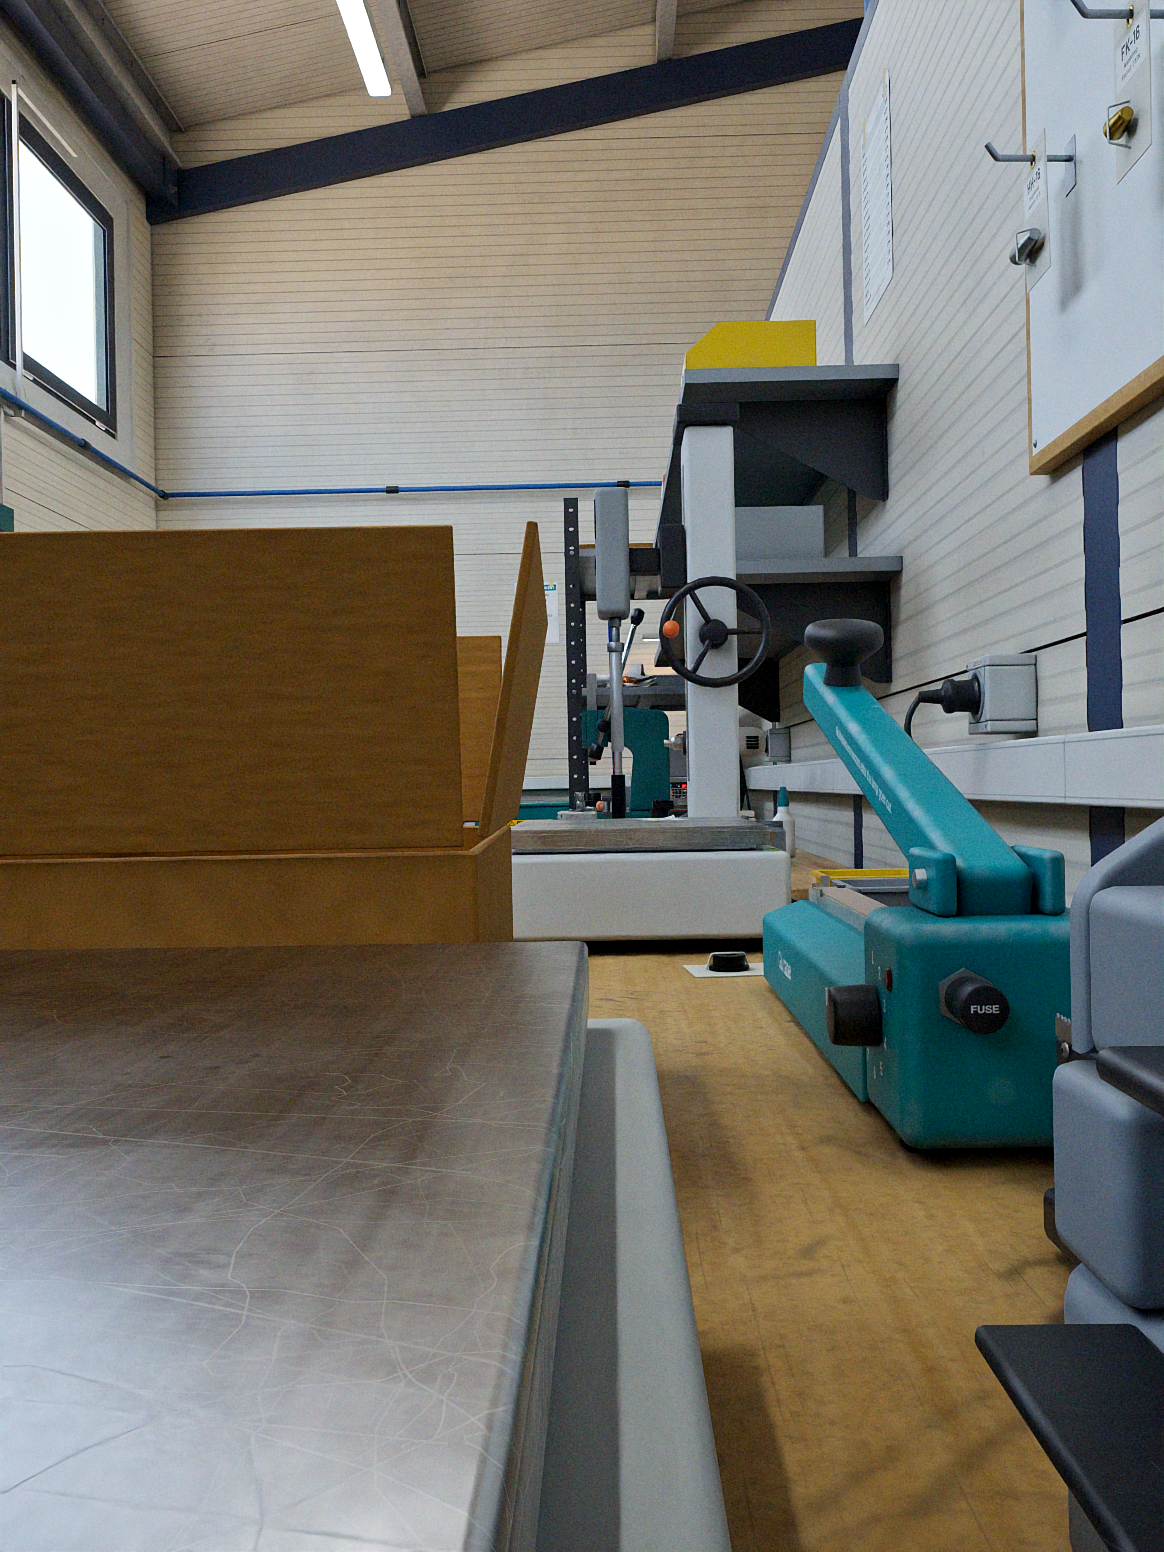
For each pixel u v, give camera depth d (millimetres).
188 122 6468
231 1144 141
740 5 6451
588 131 6465
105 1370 86
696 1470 115
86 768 400
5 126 4934
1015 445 1347
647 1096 251
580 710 3638
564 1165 153
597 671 6458
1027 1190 450
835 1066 618
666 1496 109
